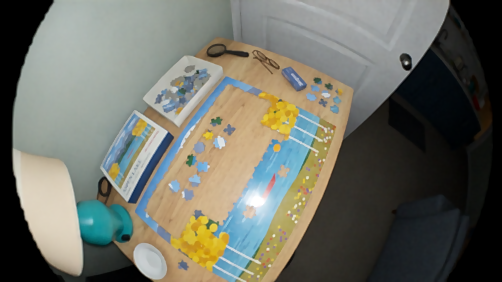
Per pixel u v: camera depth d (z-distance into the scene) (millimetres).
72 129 268
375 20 413
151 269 316
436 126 1291
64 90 203
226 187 436
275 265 349
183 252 357
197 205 415
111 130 428
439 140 1264
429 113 1237
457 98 720
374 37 483
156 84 531
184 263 343
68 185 152
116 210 372
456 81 623
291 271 895
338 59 701
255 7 678
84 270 277
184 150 476
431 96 1076
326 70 806
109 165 406
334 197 1104
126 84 417
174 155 467
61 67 164
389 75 568
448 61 643
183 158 466
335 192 1118
